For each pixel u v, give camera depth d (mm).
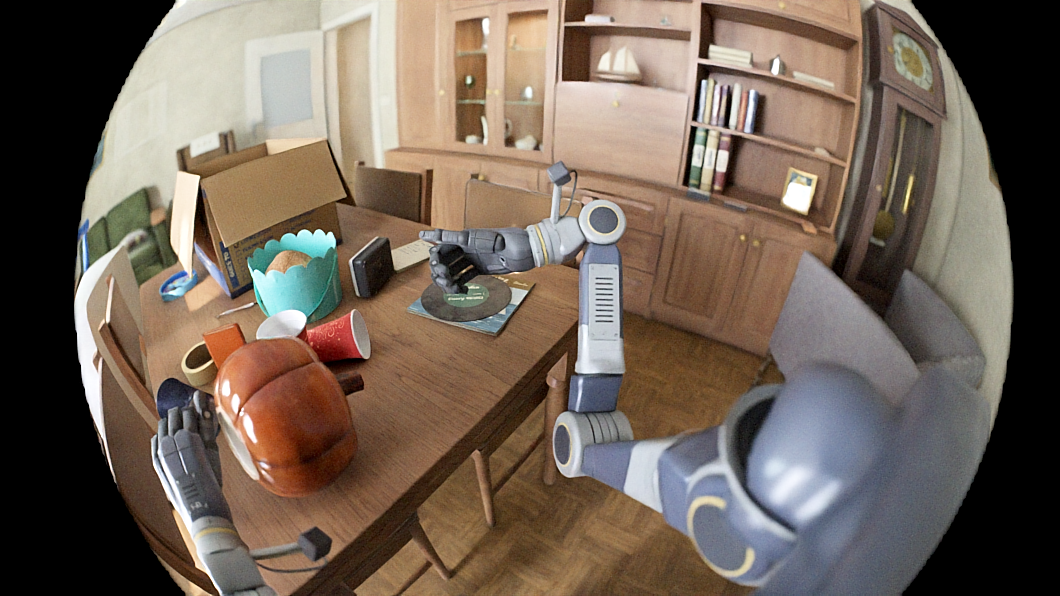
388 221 1080
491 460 1228
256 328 597
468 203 1061
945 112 774
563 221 503
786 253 1435
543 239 499
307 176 740
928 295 927
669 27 1392
